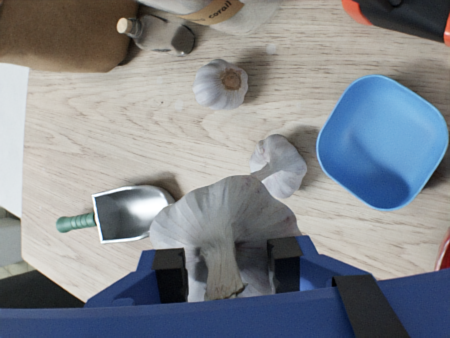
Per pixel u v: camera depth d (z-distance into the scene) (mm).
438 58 327
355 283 90
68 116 625
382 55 356
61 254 668
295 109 410
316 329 77
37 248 714
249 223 143
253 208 146
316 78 394
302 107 405
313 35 392
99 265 609
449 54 322
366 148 367
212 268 125
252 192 150
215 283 118
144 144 532
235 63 445
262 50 425
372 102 358
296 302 86
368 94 354
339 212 392
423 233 348
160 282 125
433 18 289
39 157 683
